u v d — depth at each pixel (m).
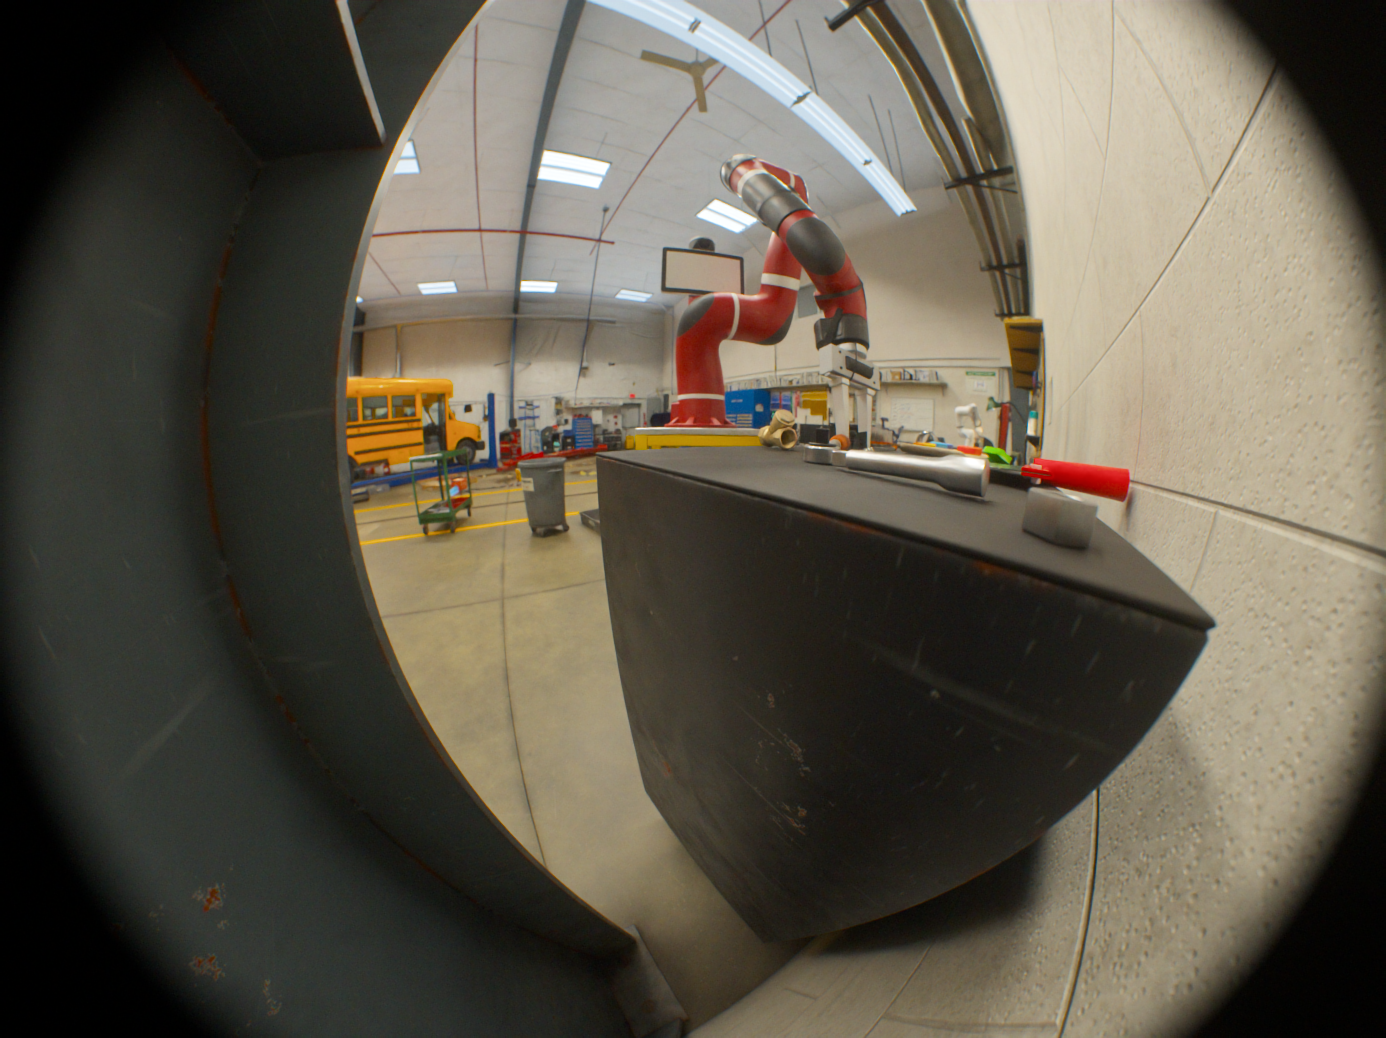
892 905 0.068
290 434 0.067
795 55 1.415
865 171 2.066
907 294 4.789
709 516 0.189
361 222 0.063
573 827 0.522
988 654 0.065
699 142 3.604
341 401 0.086
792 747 0.145
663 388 14.520
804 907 0.129
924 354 4.883
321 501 0.082
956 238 3.429
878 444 0.577
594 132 3.138
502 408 10.752
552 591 1.864
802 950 0.207
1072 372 0.403
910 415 5.472
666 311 13.434
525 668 1.156
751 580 0.164
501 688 1.007
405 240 4.388
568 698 1.031
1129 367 0.125
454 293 7.909
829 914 0.105
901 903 0.064
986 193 2.457
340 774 0.071
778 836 0.159
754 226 6.926
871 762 0.101
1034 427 1.147
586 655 1.308
